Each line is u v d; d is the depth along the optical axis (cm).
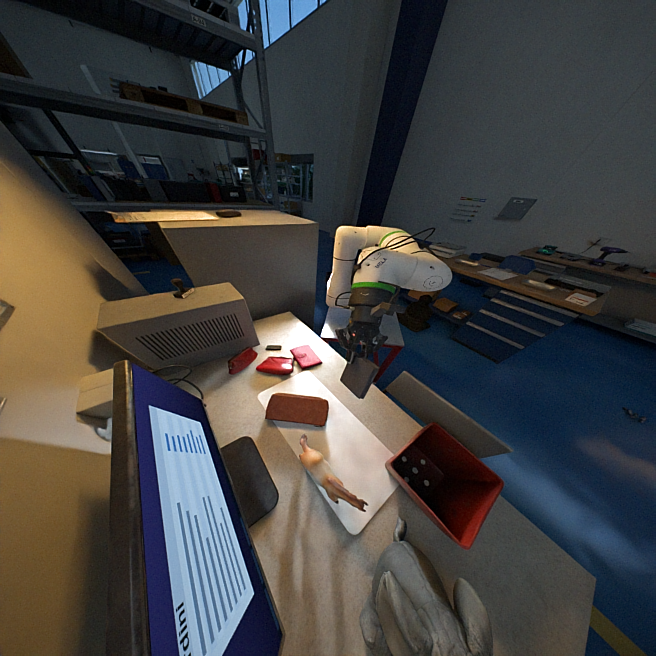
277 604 36.6
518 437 129.4
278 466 54.1
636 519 99.6
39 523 25.5
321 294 272.5
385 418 67.8
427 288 47.4
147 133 497.8
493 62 239.0
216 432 60.0
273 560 40.8
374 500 49.6
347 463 55.7
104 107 185.1
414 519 47.5
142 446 26.1
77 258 76.2
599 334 242.9
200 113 221.6
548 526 94.9
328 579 39.4
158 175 803.4
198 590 21.0
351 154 399.2
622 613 76.1
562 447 126.3
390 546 41.0
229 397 69.7
